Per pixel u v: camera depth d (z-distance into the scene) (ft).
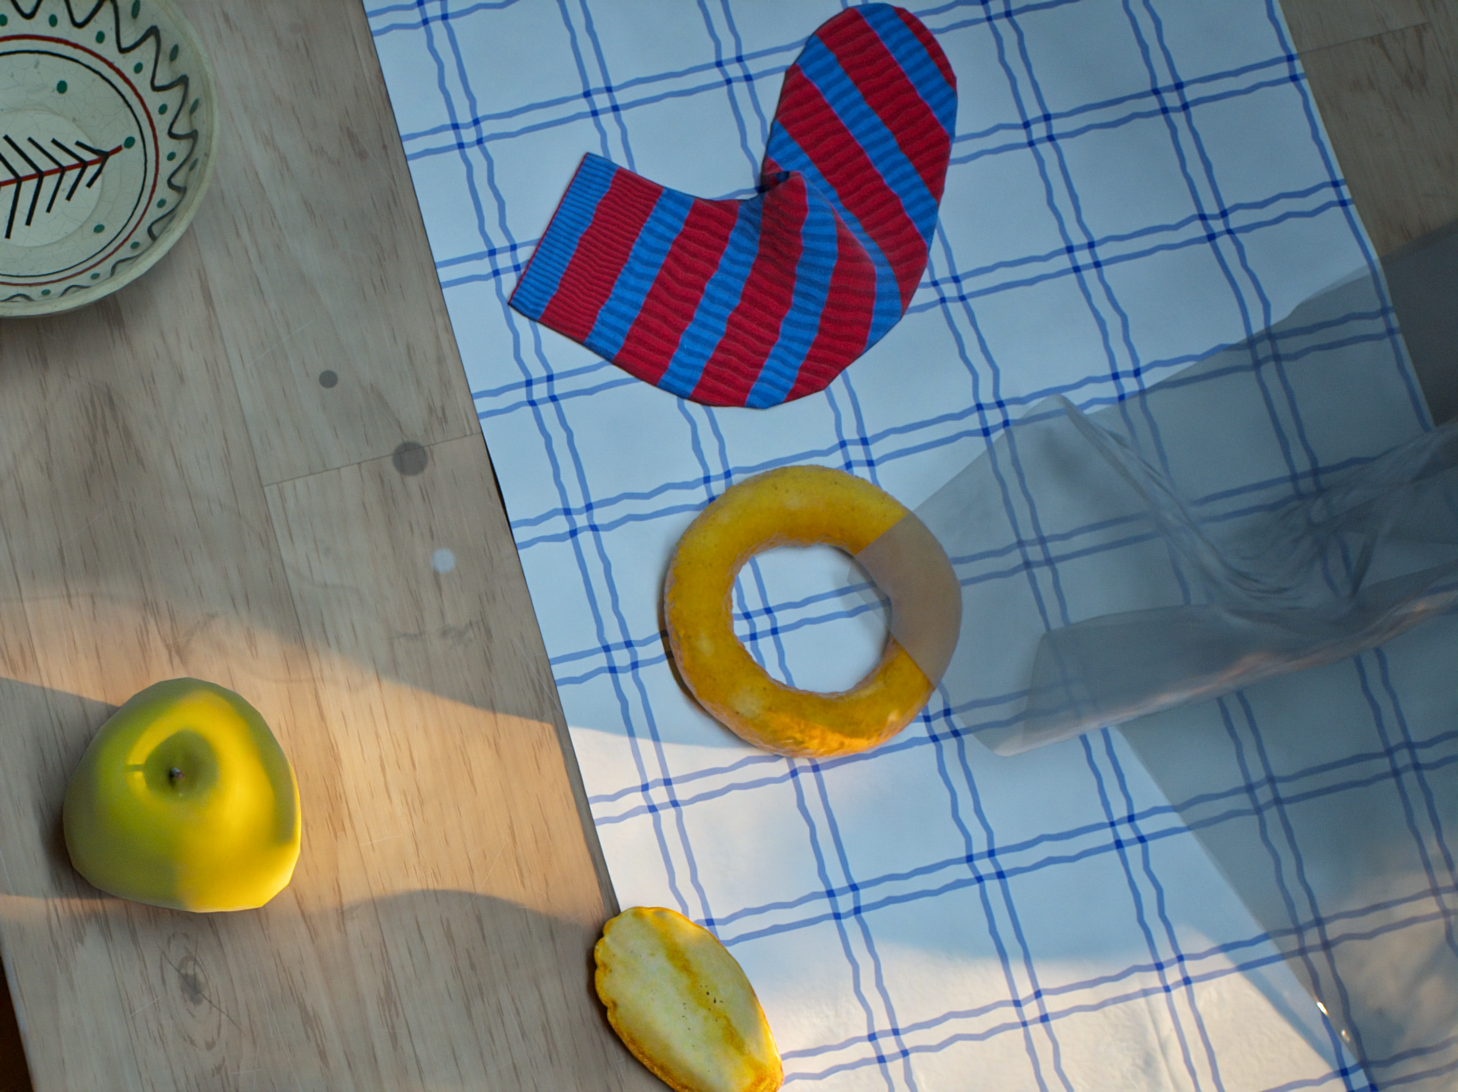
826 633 2.783
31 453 2.819
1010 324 2.840
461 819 2.746
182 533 2.803
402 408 2.831
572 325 2.831
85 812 2.549
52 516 2.806
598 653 2.778
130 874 2.555
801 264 2.793
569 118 2.891
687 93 2.899
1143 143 2.891
